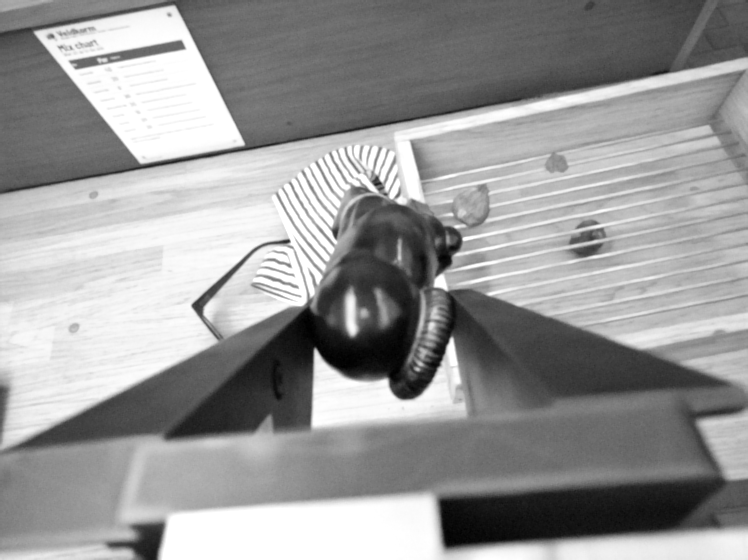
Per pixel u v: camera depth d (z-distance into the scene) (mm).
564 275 570
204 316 576
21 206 708
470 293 134
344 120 683
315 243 598
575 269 572
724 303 536
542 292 565
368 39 577
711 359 513
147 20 521
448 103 680
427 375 124
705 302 451
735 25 1902
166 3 509
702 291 544
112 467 52
